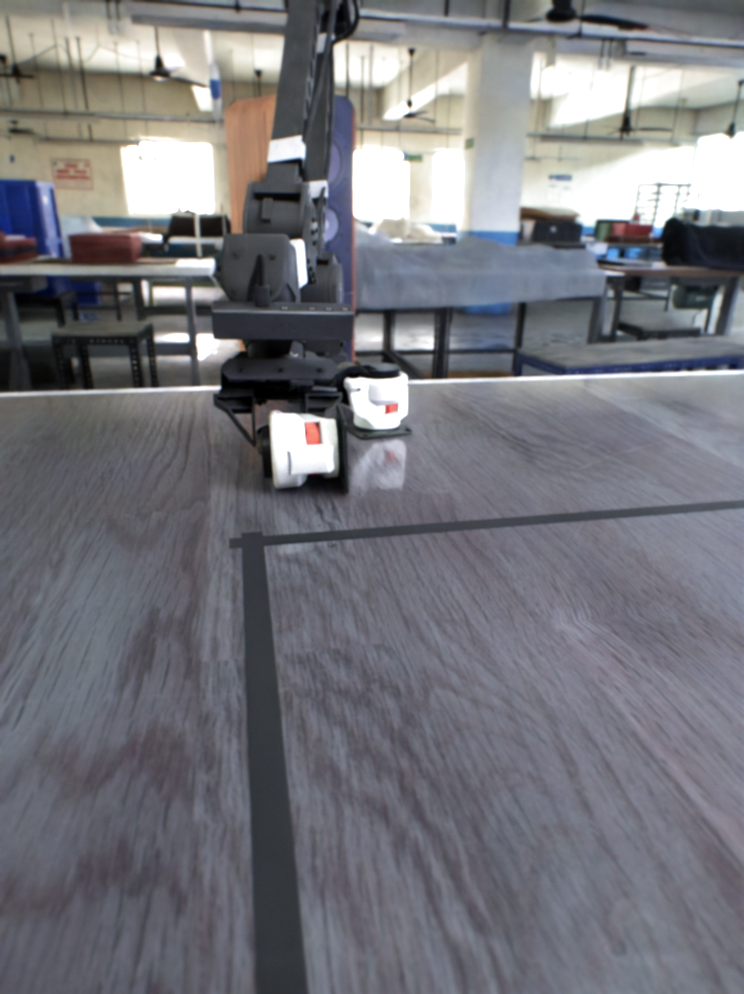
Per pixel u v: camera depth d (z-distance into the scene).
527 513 0.594
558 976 0.231
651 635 0.422
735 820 0.293
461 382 1.062
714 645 0.414
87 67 10.160
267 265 0.593
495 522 0.574
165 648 0.400
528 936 0.243
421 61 8.939
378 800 0.299
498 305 7.476
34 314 6.742
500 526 0.567
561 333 6.273
